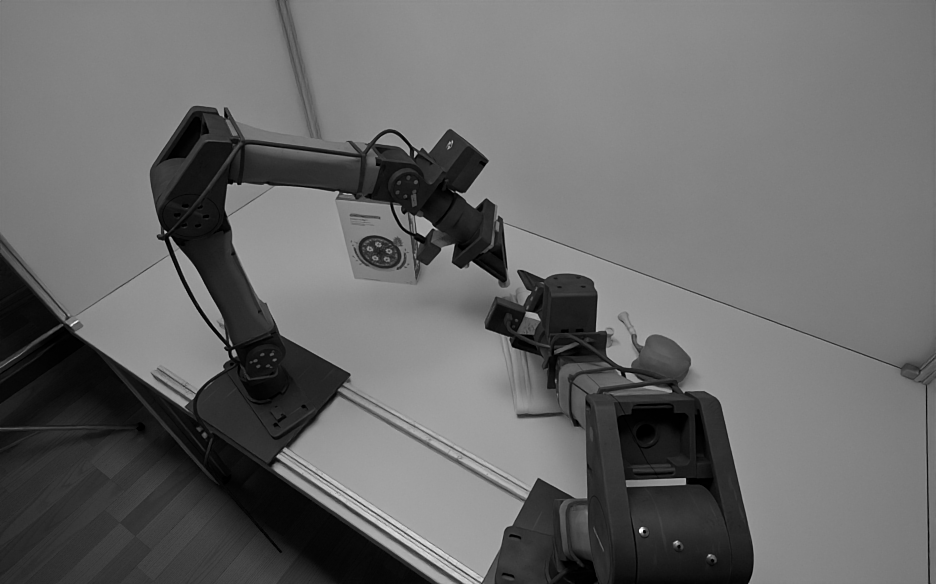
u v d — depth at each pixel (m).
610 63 0.829
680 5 0.727
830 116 0.717
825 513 0.725
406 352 0.922
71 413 1.634
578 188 1.015
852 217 0.786
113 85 0.889
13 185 0.819
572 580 0.588
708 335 0.951
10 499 1.443
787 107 0.738
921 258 0.772
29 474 1.494
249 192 1.225
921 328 0.838
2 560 1.332
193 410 0.729
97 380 1.722
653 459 0.363
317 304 1.003
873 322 0.874
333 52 1.126
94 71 0.856
